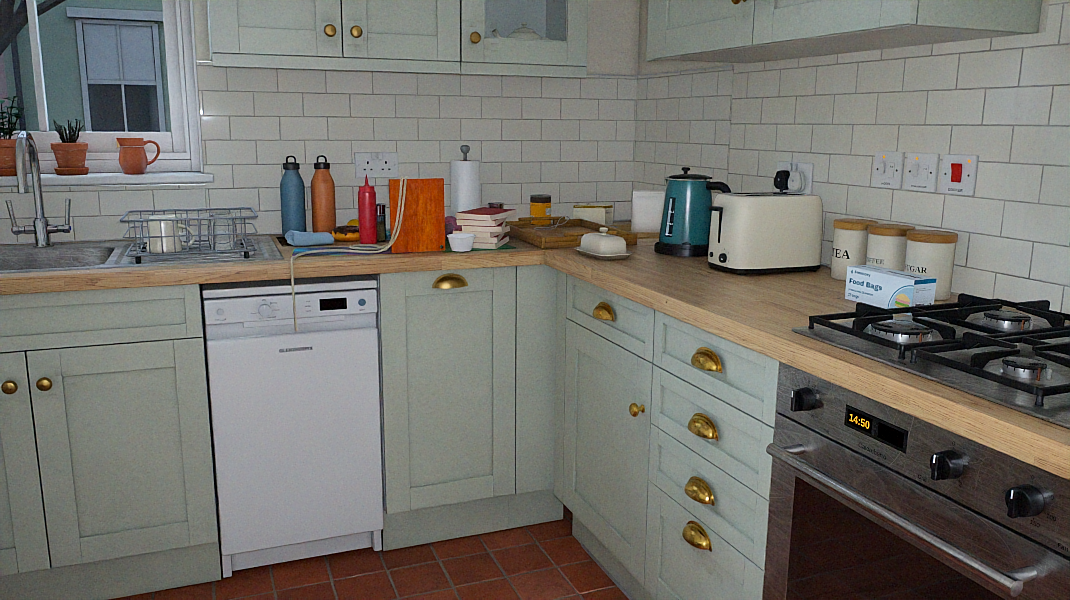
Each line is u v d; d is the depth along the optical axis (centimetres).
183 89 262.9
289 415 225.4
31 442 202.9
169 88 263.3
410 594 228.0
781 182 229.0
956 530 115.0
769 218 200.9
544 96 295.4
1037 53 160.2
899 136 193.4
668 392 188.5
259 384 220.8
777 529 152.6
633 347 201.1
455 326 239.0
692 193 229.6
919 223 189.6
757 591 160.1
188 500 219.5
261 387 221.2
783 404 148.6
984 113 171.9
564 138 301.2
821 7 168.8
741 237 200.7
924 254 174.1
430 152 284.0
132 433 212.0
